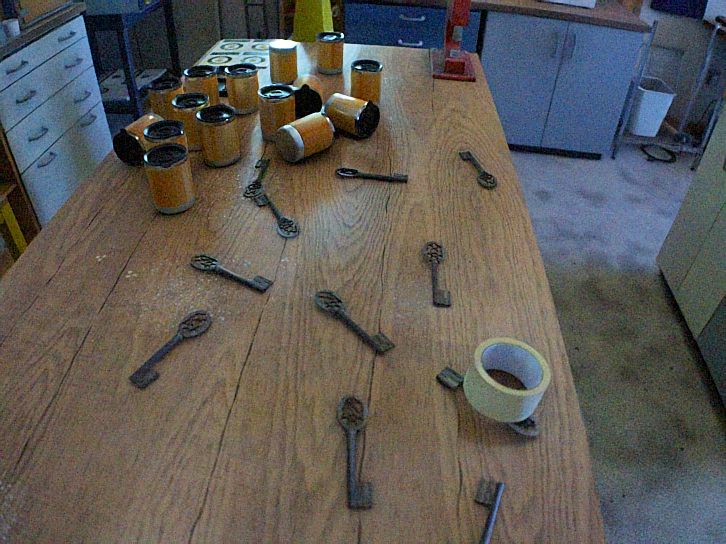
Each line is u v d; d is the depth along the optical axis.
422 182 1.020
